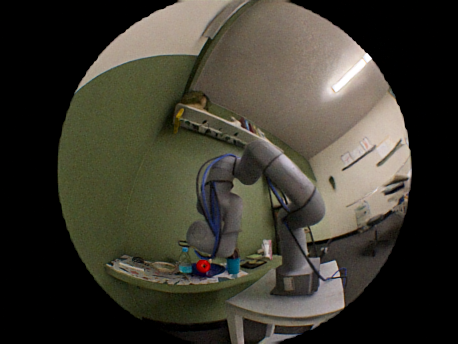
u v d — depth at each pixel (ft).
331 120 5.634
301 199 0.586
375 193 2.973
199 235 0.631
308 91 4.197
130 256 0.866
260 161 0.730
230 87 4.478
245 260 1.942
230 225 0.700
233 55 2.953
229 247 0.626
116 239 0.742
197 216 2.179
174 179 2.299
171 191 2.128
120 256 0.638
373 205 2.908
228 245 0.627
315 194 0.587
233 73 3.803
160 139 2.538
